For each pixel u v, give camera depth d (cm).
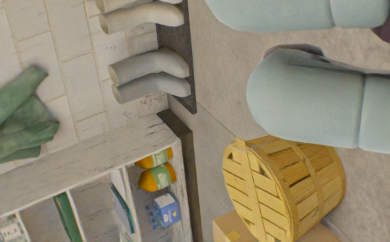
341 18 6.4
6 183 280.0
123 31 284.2
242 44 220.9
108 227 353.4
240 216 212.1
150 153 294.2
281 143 187.2
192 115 299.8
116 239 363.8
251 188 191.3
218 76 252.3
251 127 241.8
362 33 154.4
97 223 345.9
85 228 342.4
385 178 169.5
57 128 284.8
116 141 304.2
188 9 253.7
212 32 240.7
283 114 7.2
